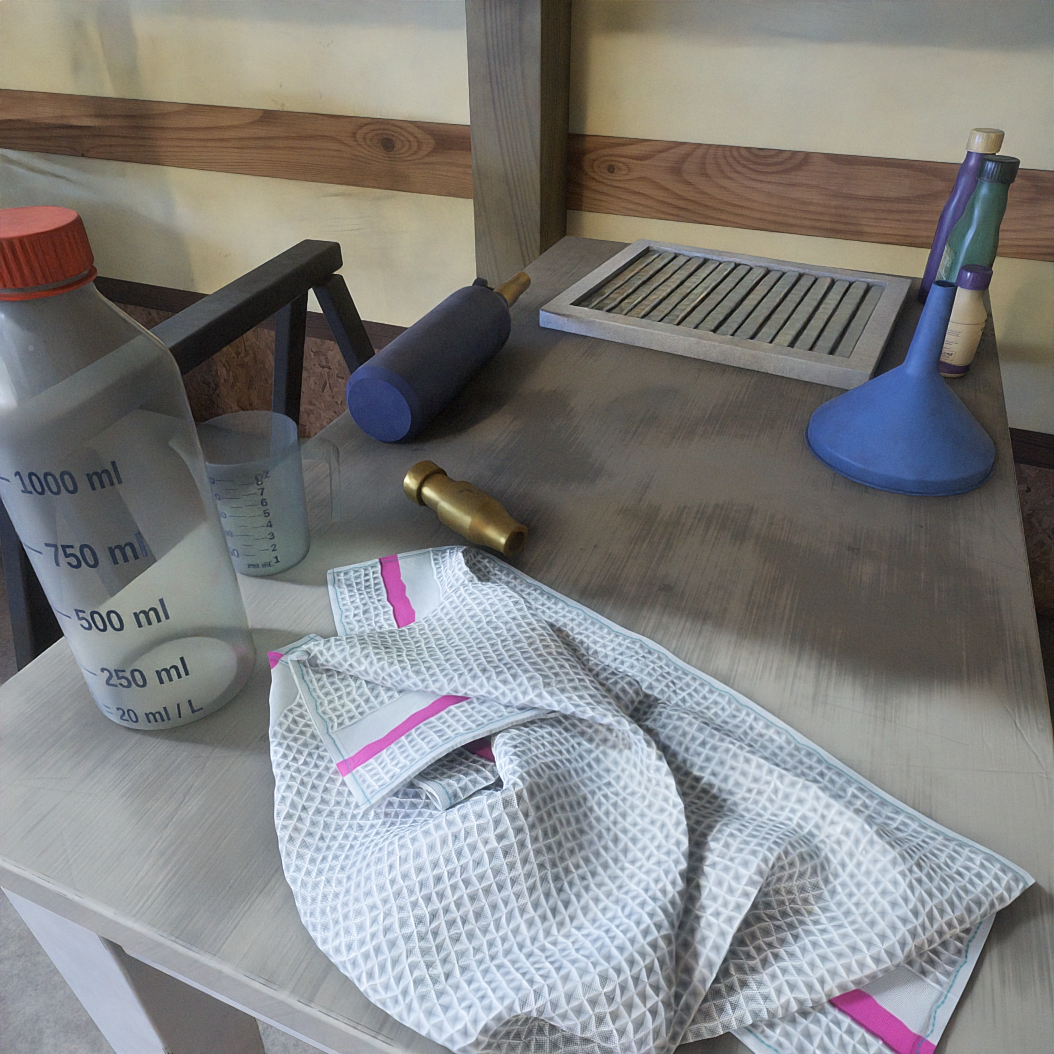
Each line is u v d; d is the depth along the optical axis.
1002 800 0.418
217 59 1.739
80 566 0.381
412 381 0.673
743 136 1.436
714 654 0.503
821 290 0.970
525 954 0.330
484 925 0.339
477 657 0.442
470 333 0.761
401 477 0.669
